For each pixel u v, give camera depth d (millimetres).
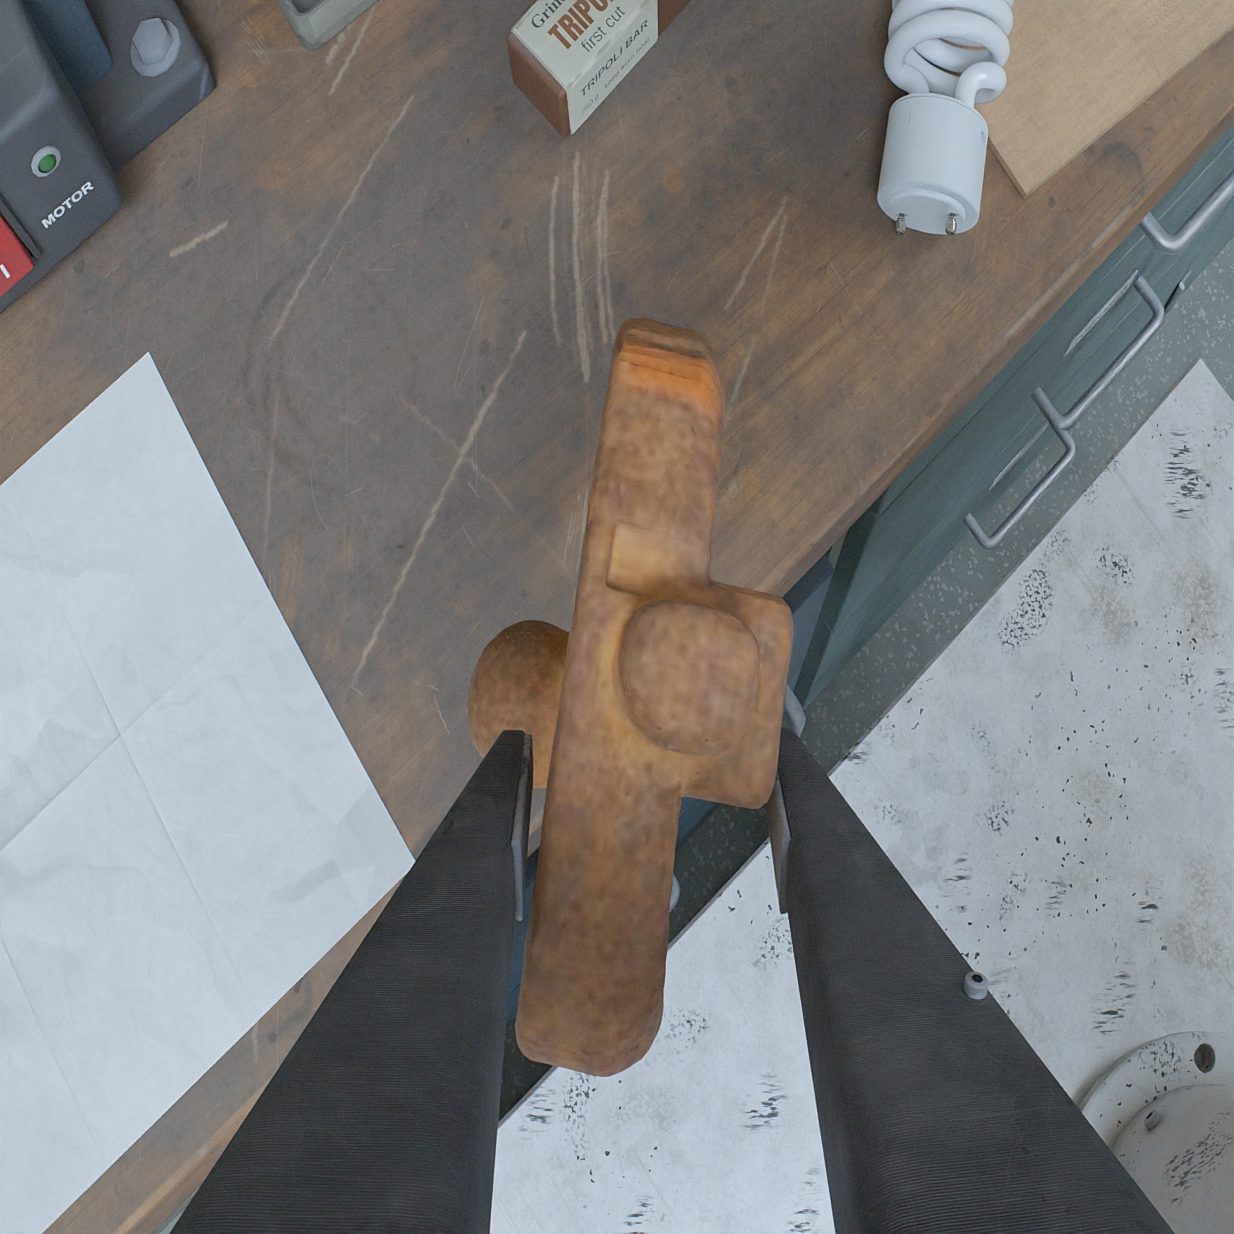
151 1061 426
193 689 468
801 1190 437
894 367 539
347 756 467
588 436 517
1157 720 503
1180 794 495
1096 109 584
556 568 499
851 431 529
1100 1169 126
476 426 513
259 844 454
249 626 478
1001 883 478
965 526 1298
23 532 478
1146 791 494
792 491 518
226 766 461
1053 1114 133
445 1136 126
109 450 492
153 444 495
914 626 1437
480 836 174
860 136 572
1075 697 503
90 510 484
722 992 456
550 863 176
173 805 454
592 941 177
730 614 179
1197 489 535
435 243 535
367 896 453
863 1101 135
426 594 490
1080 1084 457
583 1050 182
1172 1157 387
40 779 451
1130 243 873
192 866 448
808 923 164
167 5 533
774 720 187
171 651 471
